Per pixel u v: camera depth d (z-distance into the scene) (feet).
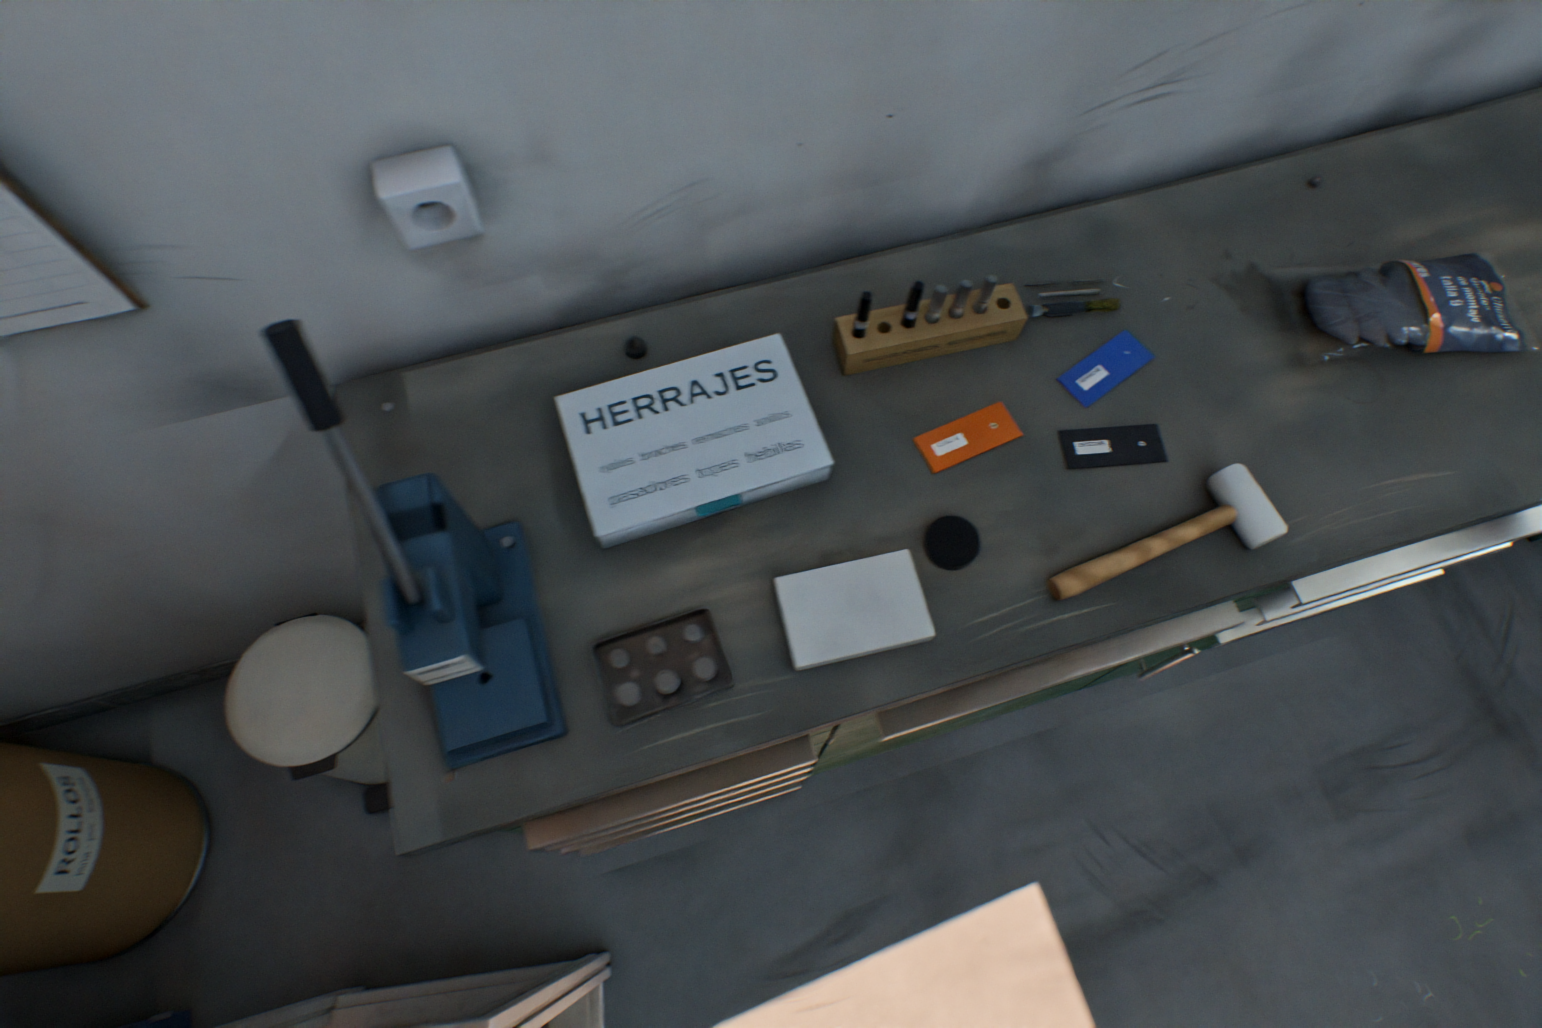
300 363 1.874
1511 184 3.905
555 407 3.387
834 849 5.557
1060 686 4.867
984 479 3.305
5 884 4.056
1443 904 5.512
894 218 3.645
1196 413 3.434
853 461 3.323
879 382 3.458
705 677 2.912
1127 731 5.877
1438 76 3.915
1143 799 5.710
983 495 3.280
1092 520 3.250
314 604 5.327
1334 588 3.524
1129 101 3.425
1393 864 5.593
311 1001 4.558
